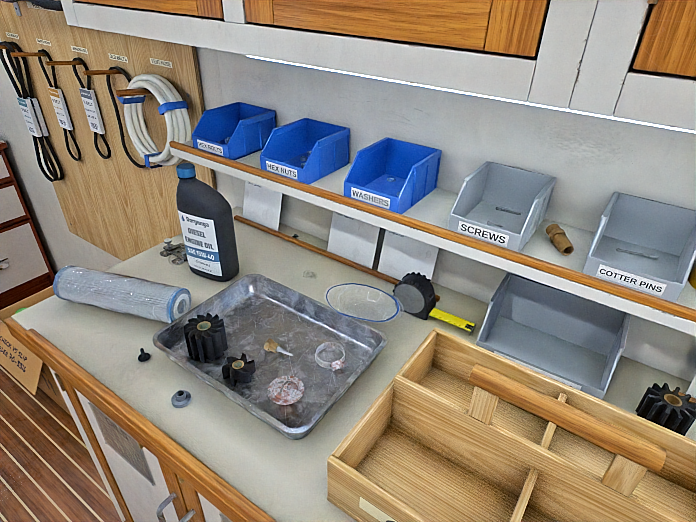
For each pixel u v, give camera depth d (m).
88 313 0.857
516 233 0.650
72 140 1.595
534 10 0.377
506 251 0.653
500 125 0.741
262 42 0.551
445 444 0.606
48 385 1.717
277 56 0.547
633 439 0.445
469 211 0.767
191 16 0.609
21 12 1.415
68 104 1.500
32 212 2.180
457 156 0.807
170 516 0.926
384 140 0.850
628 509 0.482
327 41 0.500
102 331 0.817
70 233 2.023
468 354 0.695
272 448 0.631
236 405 0.690
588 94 0.381
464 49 0.435
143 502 1.016
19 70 1.518
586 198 0.715
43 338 0.771
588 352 0.795
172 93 1.110
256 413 0.634
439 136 0.810
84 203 1.766
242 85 1.027
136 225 1.602
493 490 0.579
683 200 0.643
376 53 0.473
